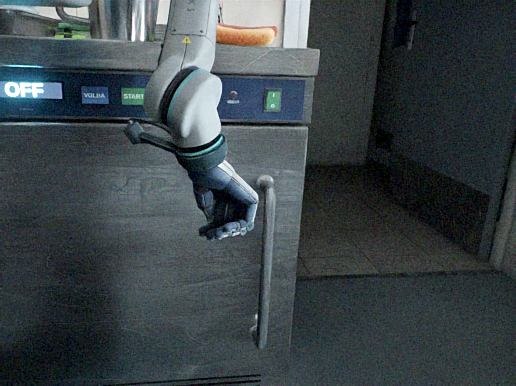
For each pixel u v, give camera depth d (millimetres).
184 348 785
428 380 1243
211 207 637
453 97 2148
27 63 600
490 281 1818
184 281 745
